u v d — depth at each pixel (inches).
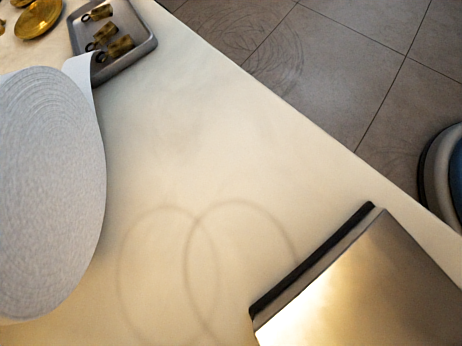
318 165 5.59
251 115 7.07
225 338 3.85
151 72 9.29
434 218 4.15
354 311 3.17
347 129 31.87
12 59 12.26
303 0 51.49
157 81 8.92
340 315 3.19
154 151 7.08
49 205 4.25
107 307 4.61
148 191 6.28
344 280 3.47
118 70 9.52
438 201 20.83
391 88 33.56
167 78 8.90
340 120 33.04
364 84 35.42
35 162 4.37
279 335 3.23
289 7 51.33
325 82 37.82
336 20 45.39
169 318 4.26
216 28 53.27
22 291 2.99
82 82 8.35
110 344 4.14
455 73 31.62
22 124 4.44
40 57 11.72
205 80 8.41
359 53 39.24
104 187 6.49
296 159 5.85
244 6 55.41
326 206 4.93
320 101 35.97
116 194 6.42
